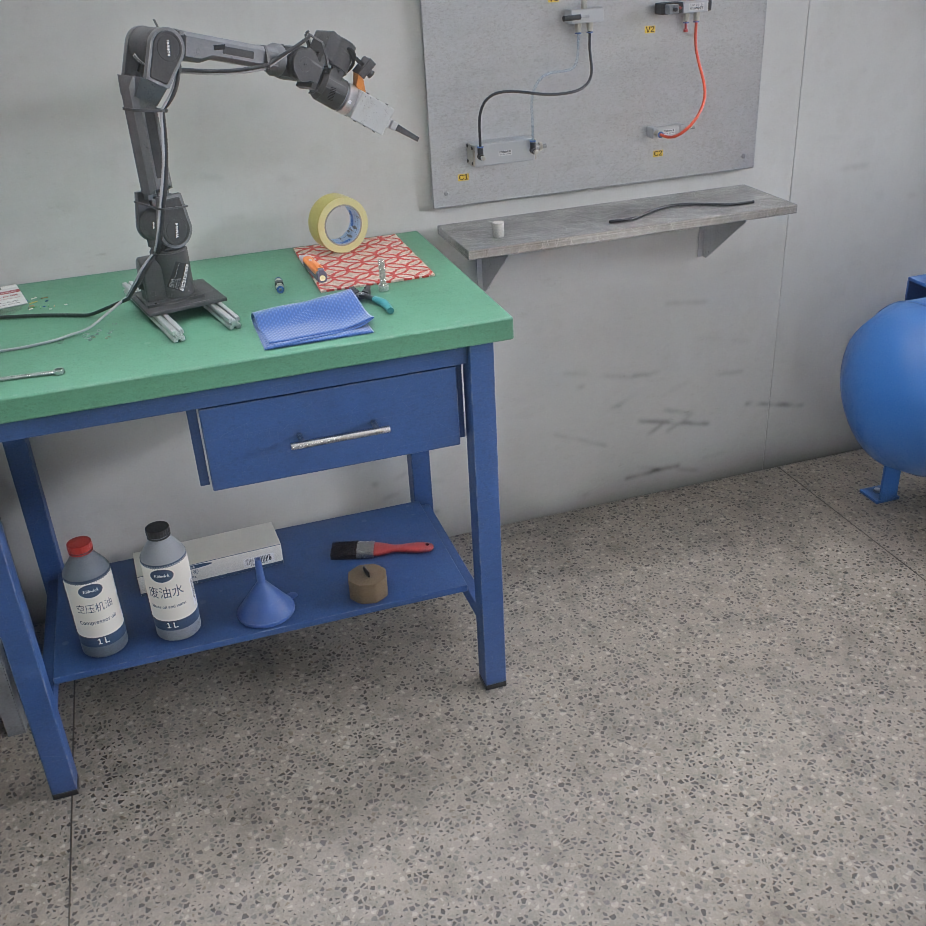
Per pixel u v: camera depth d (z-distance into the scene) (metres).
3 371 1.611
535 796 1.839
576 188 2.290
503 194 2.244
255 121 2.040
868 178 2.535
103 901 1.685
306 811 1.835
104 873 1.736
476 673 2.145
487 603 1.996
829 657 2.133
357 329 1.686
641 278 2.463
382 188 2.177
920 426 2.191
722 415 2.719
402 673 2.157
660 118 2.278
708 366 2.636
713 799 1.812
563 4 2.104
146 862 1.752
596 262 2.408
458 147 2.168
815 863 1.681
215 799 1.871
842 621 2.237
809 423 2.823
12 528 2.256
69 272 2.058
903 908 1.598
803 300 2.636
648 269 2.458
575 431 2.598
